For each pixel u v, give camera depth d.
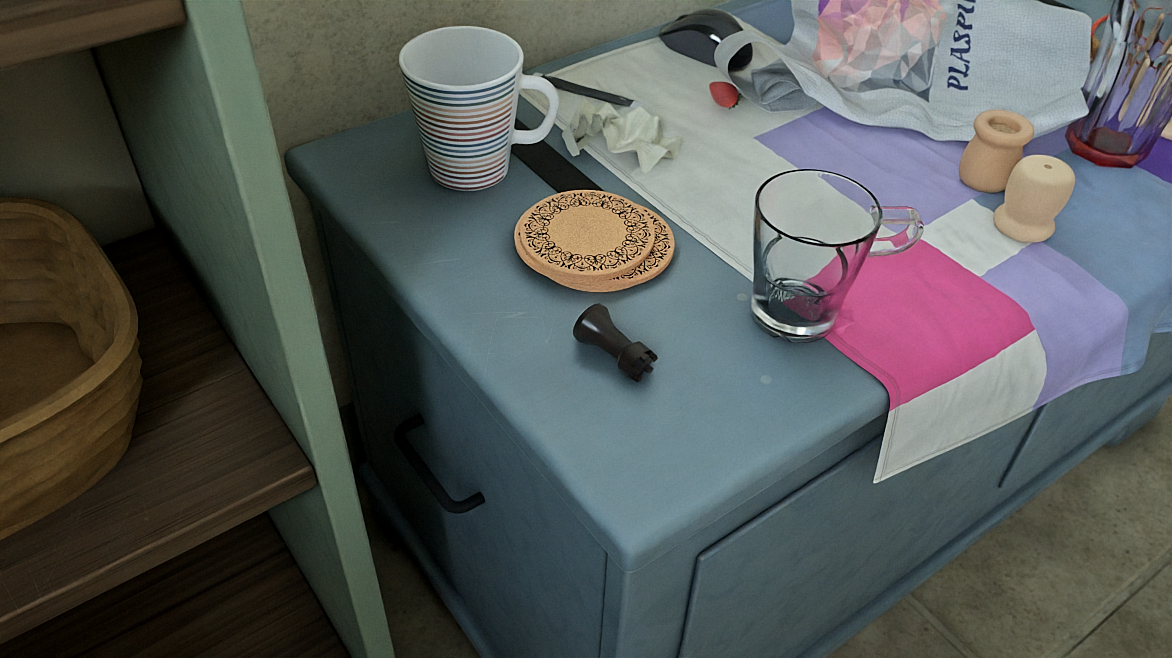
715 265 0.718
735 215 0.760
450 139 0.734
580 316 0.637
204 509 0.624
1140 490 1.225
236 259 0.578
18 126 0.716
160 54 0.515
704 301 0.689
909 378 0.641
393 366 0.845
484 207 0.761
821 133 0.847
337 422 0.633
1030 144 0.842
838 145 0.834
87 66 0.720
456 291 0.690
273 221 0.511
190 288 0.774
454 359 0.653
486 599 0.904
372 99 0.900
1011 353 0.682
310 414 0.614
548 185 0.784
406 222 0.745
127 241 0.813
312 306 0.562
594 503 0.563
